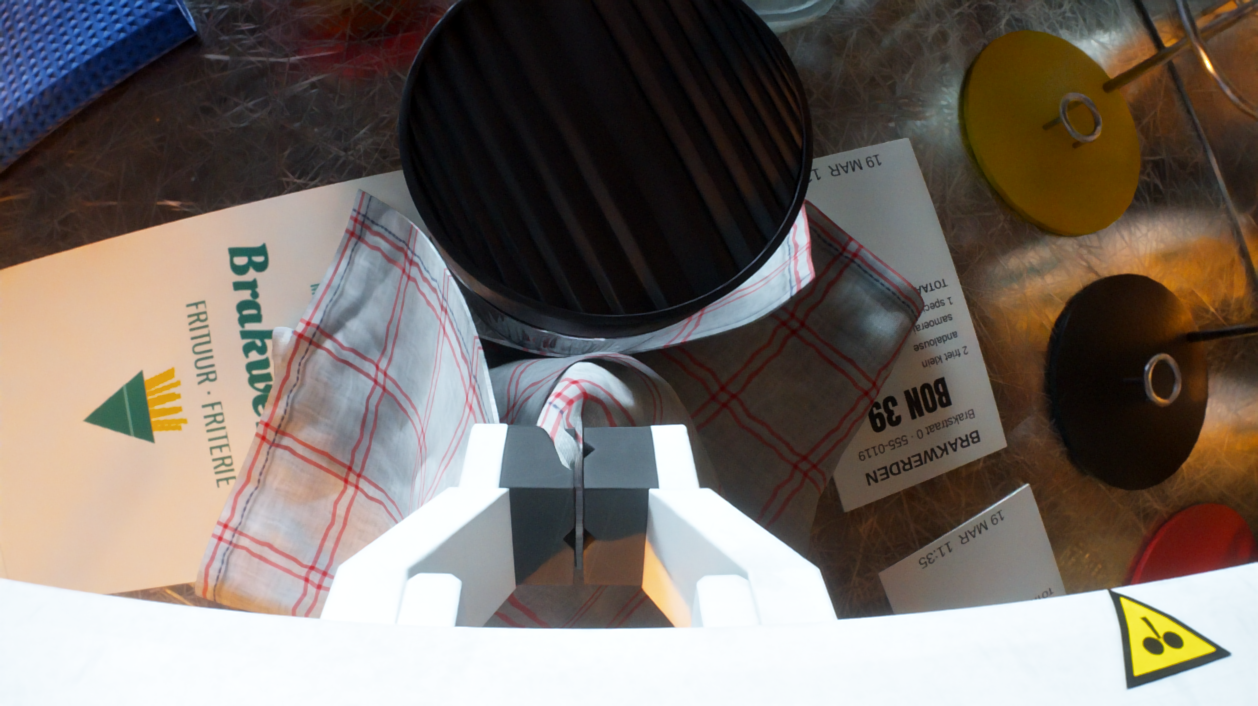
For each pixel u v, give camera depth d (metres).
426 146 0.144
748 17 0.154
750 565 0.080
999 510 0.292
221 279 0.263
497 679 0.056
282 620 0.061
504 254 0.144
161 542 0.251
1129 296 0.306
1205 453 0.311
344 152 0.274
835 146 0.298
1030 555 0.292
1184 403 0.305
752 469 0.260
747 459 0.262
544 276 0.145
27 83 0.247
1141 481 0.299
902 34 0.308
